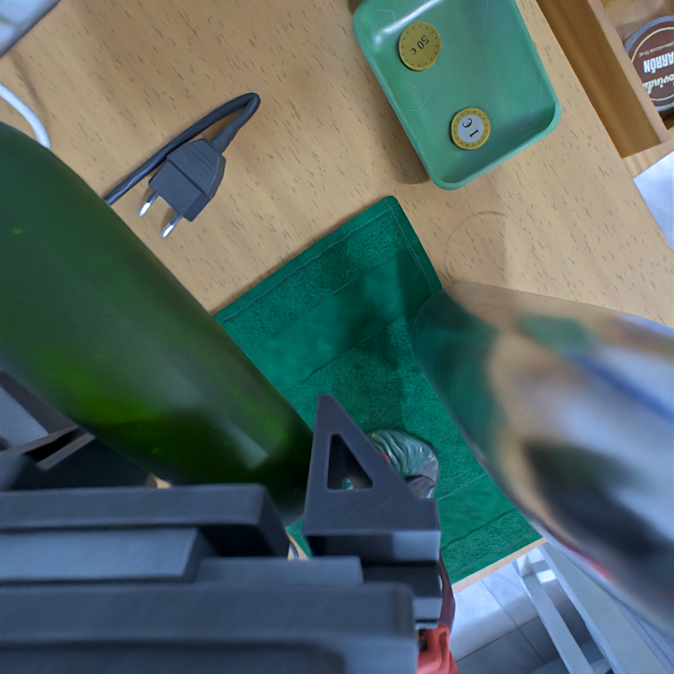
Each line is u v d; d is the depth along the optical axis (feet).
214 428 0.329
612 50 1.032
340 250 0.814
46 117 0.784
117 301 0.292
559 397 0.292
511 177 0.794
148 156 0.796
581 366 0.296
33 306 0.271
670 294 0.837
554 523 0.282
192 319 0.337
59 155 0.798
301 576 0.226
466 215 0.810
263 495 0.244
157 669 0.189
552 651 4.209
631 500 0.223
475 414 0.395
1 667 0.198
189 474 0.339
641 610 0.230
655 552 0.209
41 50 0.760
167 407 0.308
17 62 0.765
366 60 0.755
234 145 0.789
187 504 0.240
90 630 0.195
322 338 0.852
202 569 0.235
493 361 0.391
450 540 0.949
